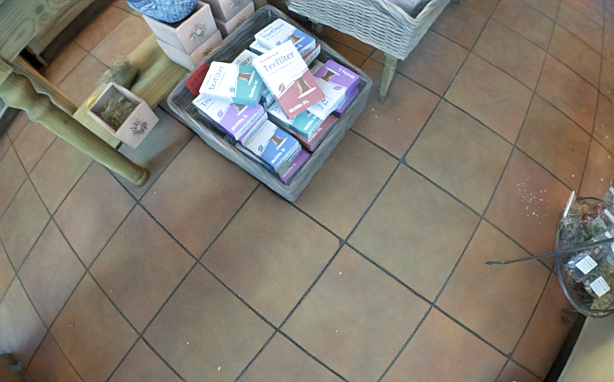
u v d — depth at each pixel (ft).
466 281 2.661
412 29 1.986
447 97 3.327
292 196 2.870
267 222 3.032
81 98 3.910
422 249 2.808
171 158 3.375
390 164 3.116
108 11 4.635
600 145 2.945
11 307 2.931
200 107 2.629
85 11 4.422
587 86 3.250
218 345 2.677
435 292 2.663
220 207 3.126
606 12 3.799
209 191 3.195
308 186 3.116
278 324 2.705
